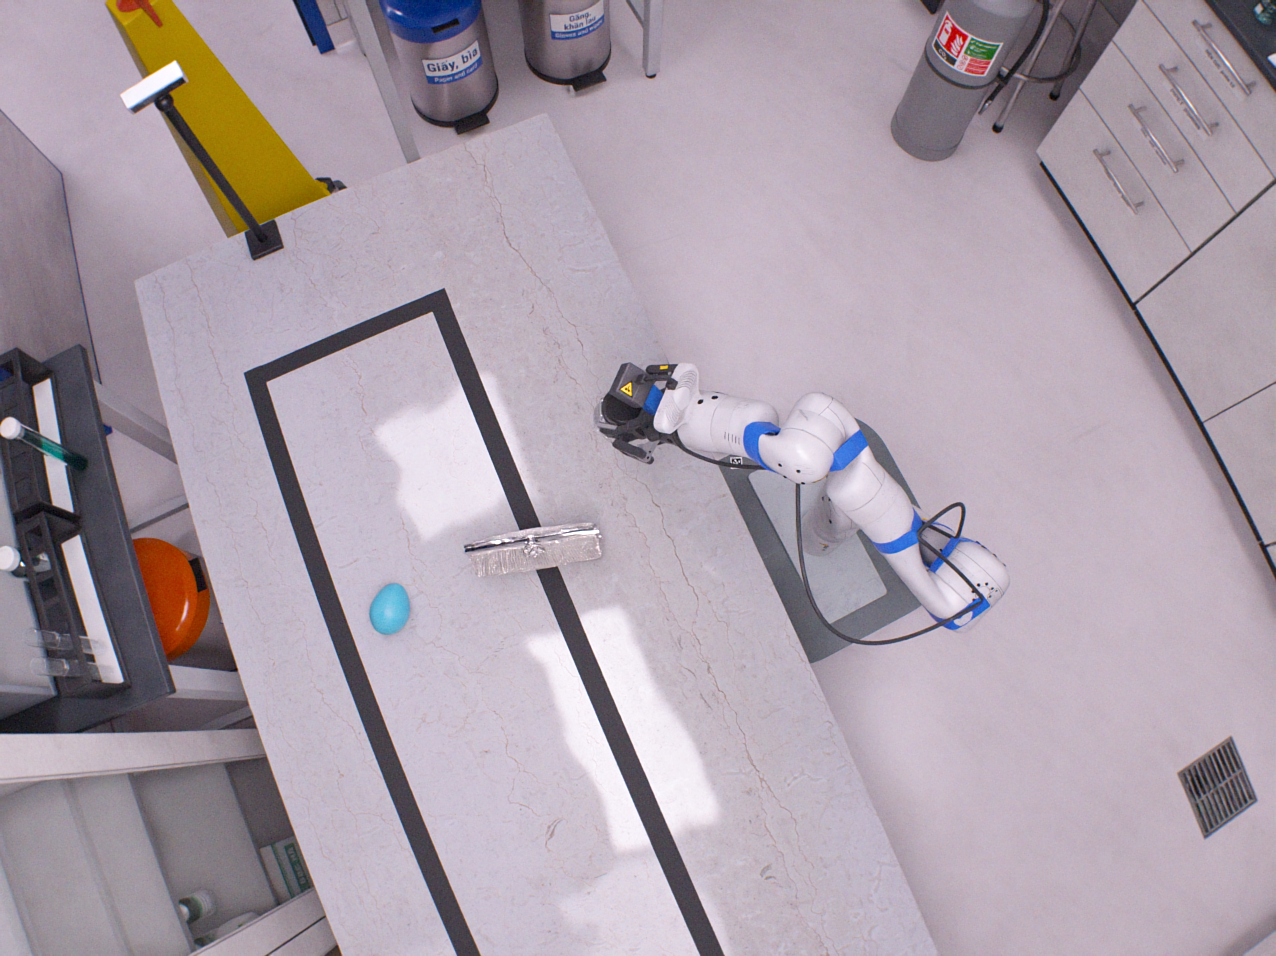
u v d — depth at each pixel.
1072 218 2.293
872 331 2.202
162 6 1.252
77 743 1.033
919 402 2.154
